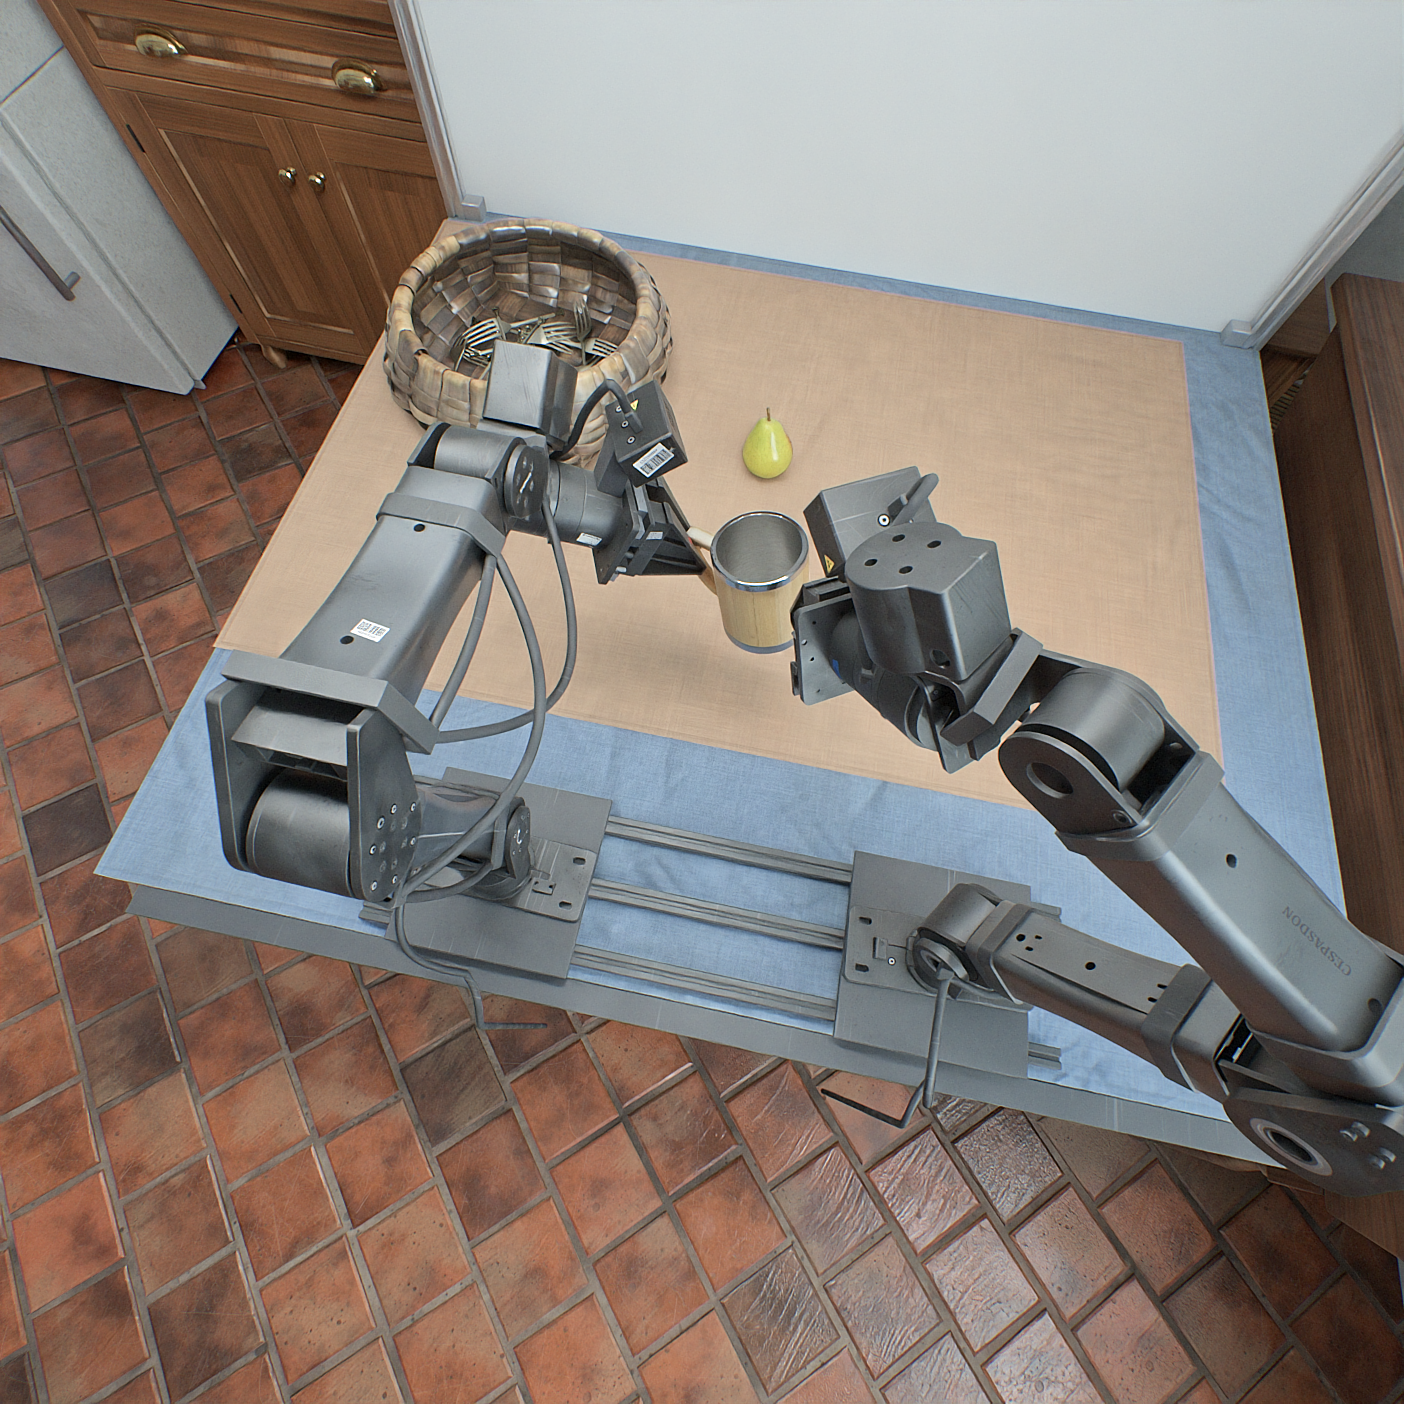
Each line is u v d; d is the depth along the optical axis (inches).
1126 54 35.11
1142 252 42.88
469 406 36.67
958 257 45.26
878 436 41.76
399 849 16.38
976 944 23.13
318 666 14.61
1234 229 40.85
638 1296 48.48
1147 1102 28.37
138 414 77.78
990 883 30.61
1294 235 40.53
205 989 55.28
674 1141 52.14
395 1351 47.09
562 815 31.25
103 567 69.99
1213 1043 16.80
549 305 45.02
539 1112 52.61
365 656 14.91
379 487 39.22
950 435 41.95
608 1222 50.06
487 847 23.50
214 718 13.82
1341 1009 13.08
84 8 51.58
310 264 66.95
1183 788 13.40
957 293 46.95
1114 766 13.26
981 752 15.78
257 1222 49.50
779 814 32.62
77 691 64.81
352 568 16.44
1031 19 34.67
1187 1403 47.01
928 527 15.00
